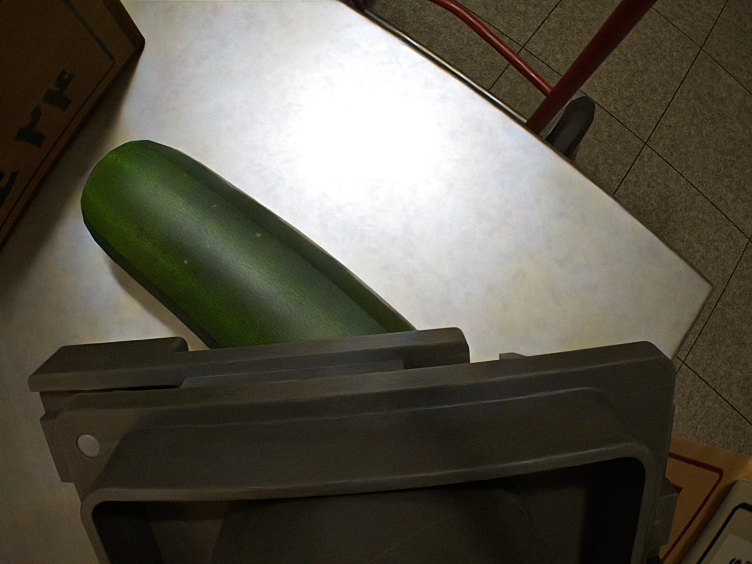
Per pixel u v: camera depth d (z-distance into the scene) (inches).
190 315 6.42
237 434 3.62
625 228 8.14
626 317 8.04
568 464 3.07
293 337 6.07
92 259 7.85
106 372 4.36
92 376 4.37
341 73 8.19
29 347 7.71
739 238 42.93
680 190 43.04
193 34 8.17
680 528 9.30
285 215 7.99
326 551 2.71
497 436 3.33
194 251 6.25
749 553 7.04
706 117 43.72
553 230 8.10
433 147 8.14
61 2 5.81
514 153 8.17
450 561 2.65
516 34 43.61
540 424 3.39
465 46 43.35
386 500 3.06
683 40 44.29
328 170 8.06
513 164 8.16
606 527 3.78
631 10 18.87
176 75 8.11
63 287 7.80
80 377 4.37
